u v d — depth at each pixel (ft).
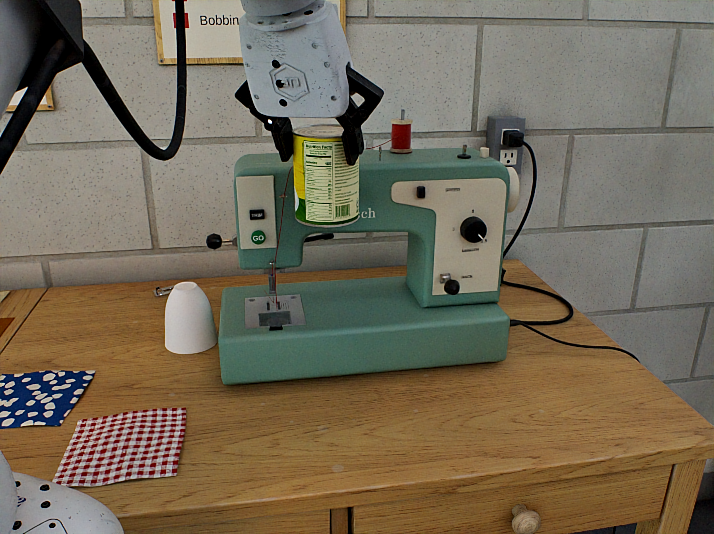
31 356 2.921
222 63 3.439
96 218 3.648
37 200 3.553
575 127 3.961
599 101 3.924
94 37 3.299
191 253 3.828
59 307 3.439
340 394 2.634
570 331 3.182
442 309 2.831
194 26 3.342
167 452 2.244
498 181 2.655
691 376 4.903
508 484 2.200
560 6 3.664
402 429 2.404
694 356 4.833
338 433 2.380
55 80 3.341
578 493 2.368
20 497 1.225
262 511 2.055
